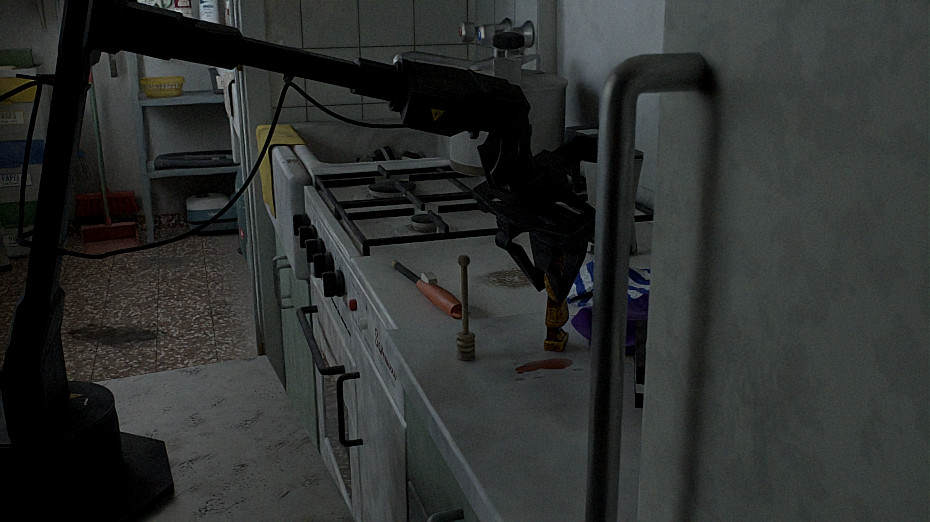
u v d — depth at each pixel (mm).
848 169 287
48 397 776
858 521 298
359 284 1297
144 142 4616
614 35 1631
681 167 383
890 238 272
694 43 365
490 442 780
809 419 317
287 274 2283
